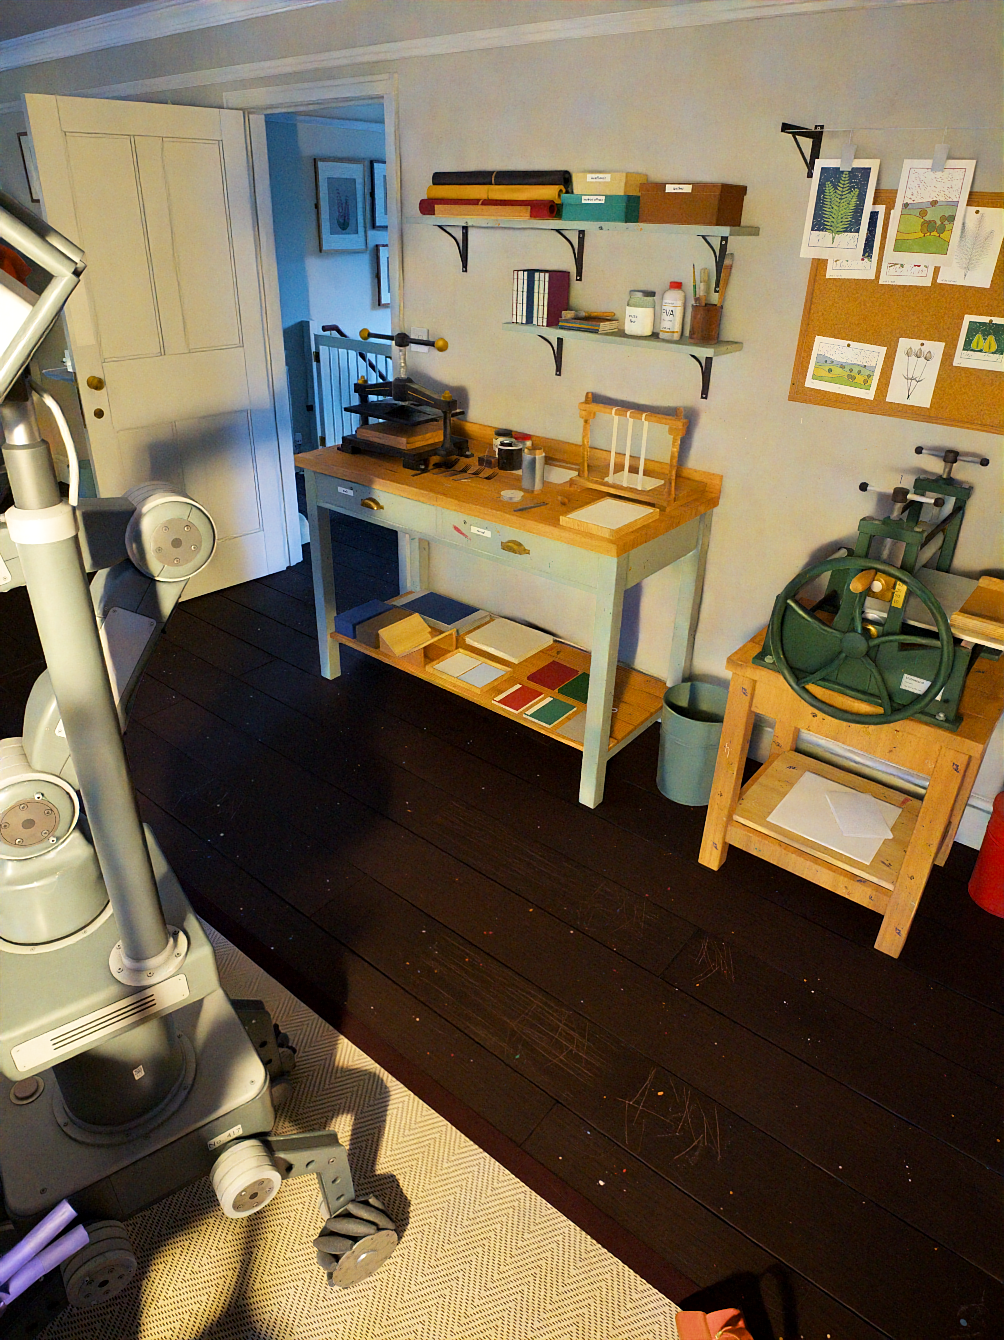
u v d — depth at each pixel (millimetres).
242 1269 1441
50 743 944
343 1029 1882
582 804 2627
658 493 2454
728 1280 1445
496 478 2671
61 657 780
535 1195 1567
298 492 5396
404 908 2223
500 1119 1707
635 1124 1702
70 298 3096
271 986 1983
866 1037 1891
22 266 4525
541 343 2827
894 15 1892
